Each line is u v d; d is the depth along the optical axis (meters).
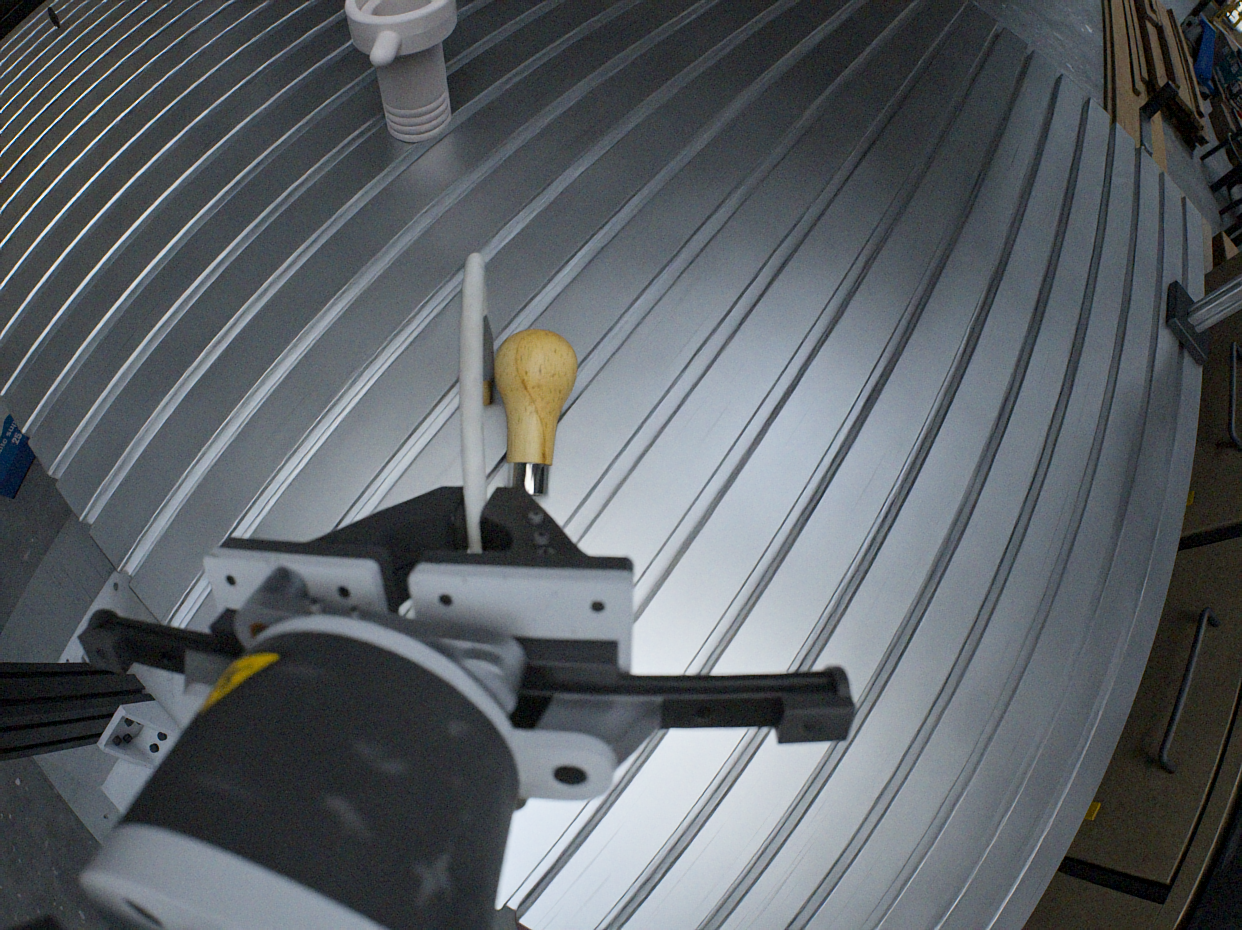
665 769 0.261
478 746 0.084
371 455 0.281
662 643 0.275
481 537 0.172
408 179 0.322
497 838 0.078
